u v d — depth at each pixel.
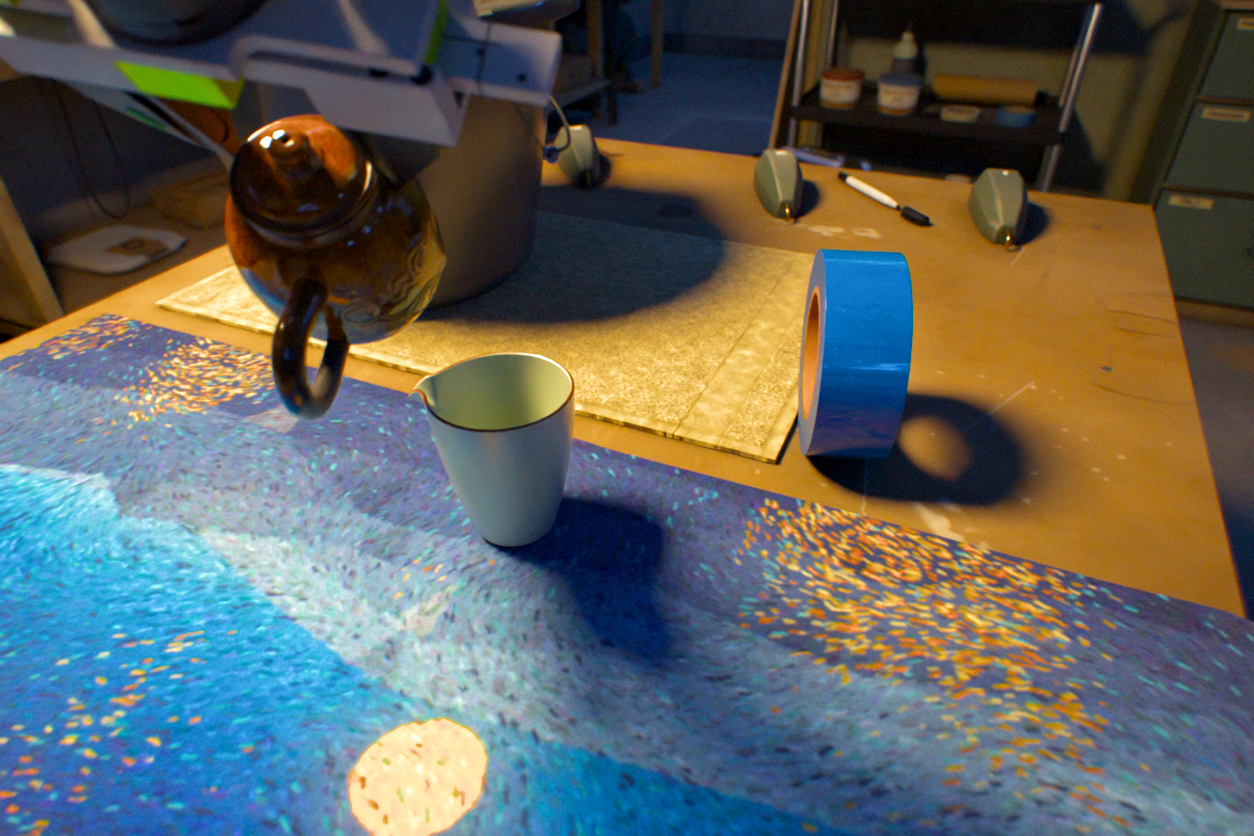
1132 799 0.327
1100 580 0.430
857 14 2.662
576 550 0.452
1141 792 0.329
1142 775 0.335
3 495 0.497
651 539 0.459
